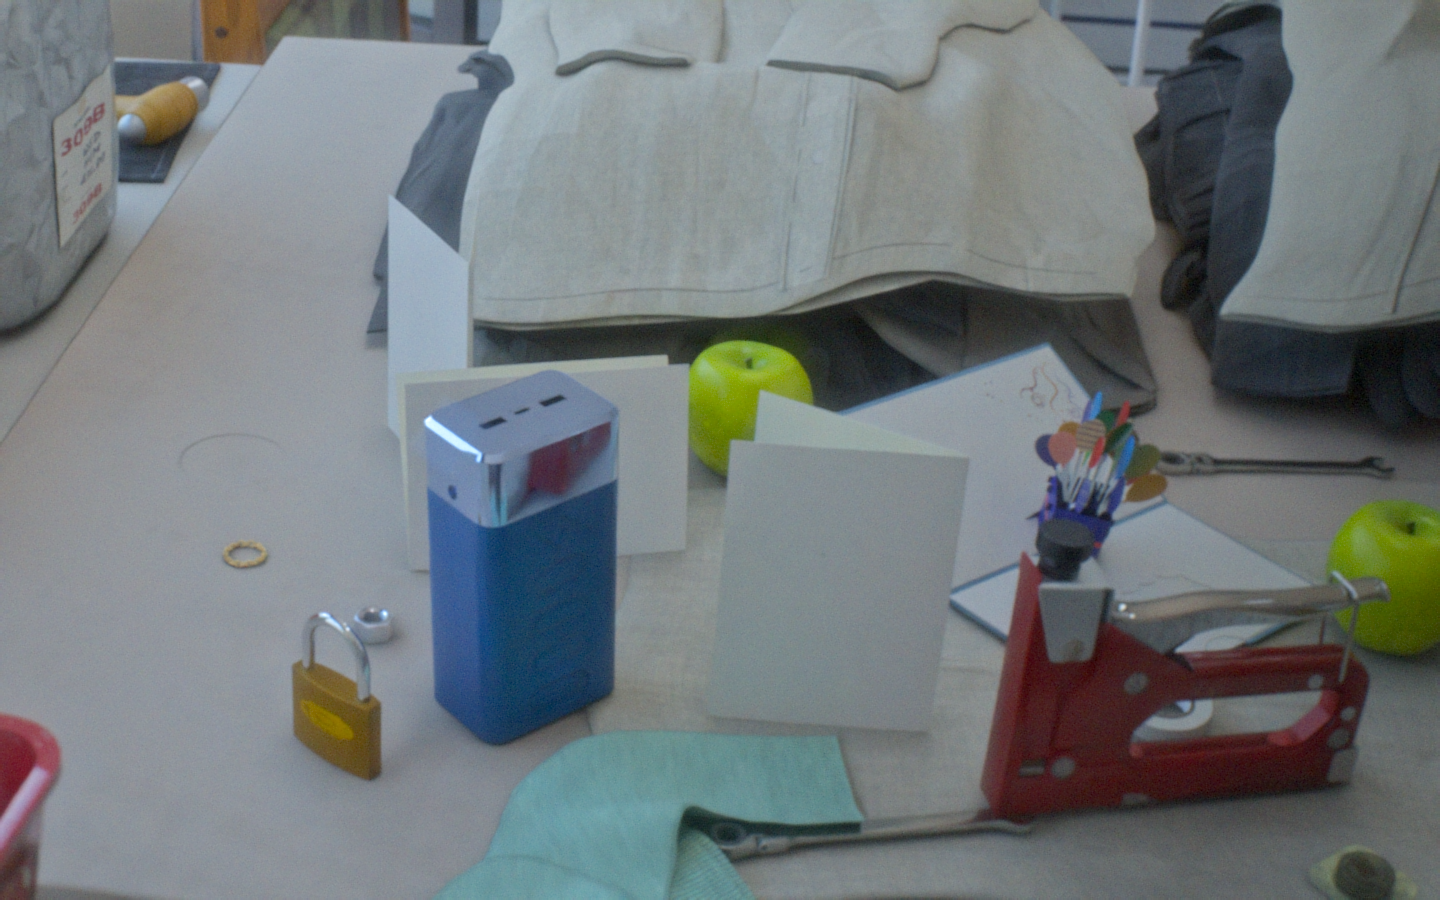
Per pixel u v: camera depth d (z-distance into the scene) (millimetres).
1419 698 952
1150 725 922
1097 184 1294
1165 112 1553
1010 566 1066
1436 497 1133
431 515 924
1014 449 1122
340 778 916
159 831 880
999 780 867
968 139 1266
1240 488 1148
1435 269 1156
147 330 1342
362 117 1717
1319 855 848
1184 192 1428
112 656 1002
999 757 868
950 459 885
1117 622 844
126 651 1006
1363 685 867
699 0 1472
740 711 953
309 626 913
